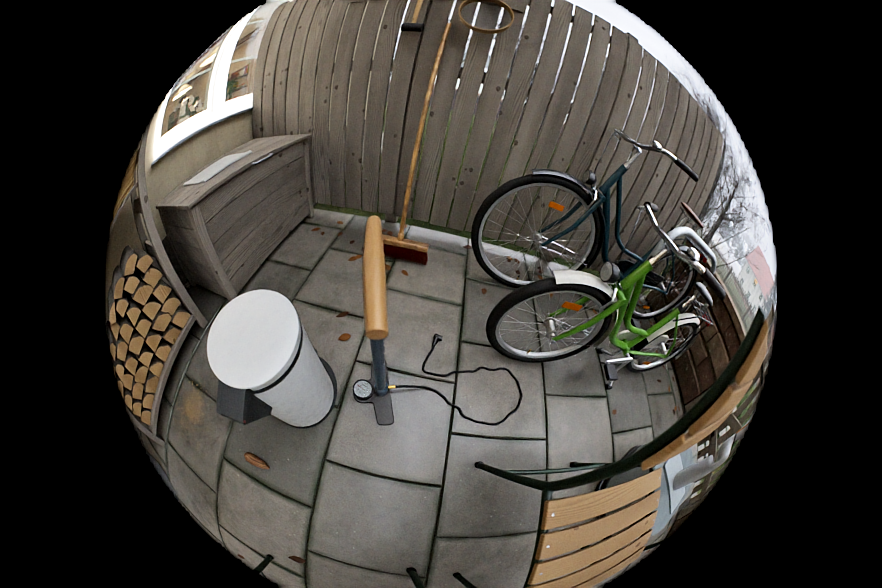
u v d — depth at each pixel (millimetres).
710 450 361
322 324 919
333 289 1056
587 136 904
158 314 415
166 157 367
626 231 1243
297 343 426
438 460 654
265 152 771
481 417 786
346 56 722
